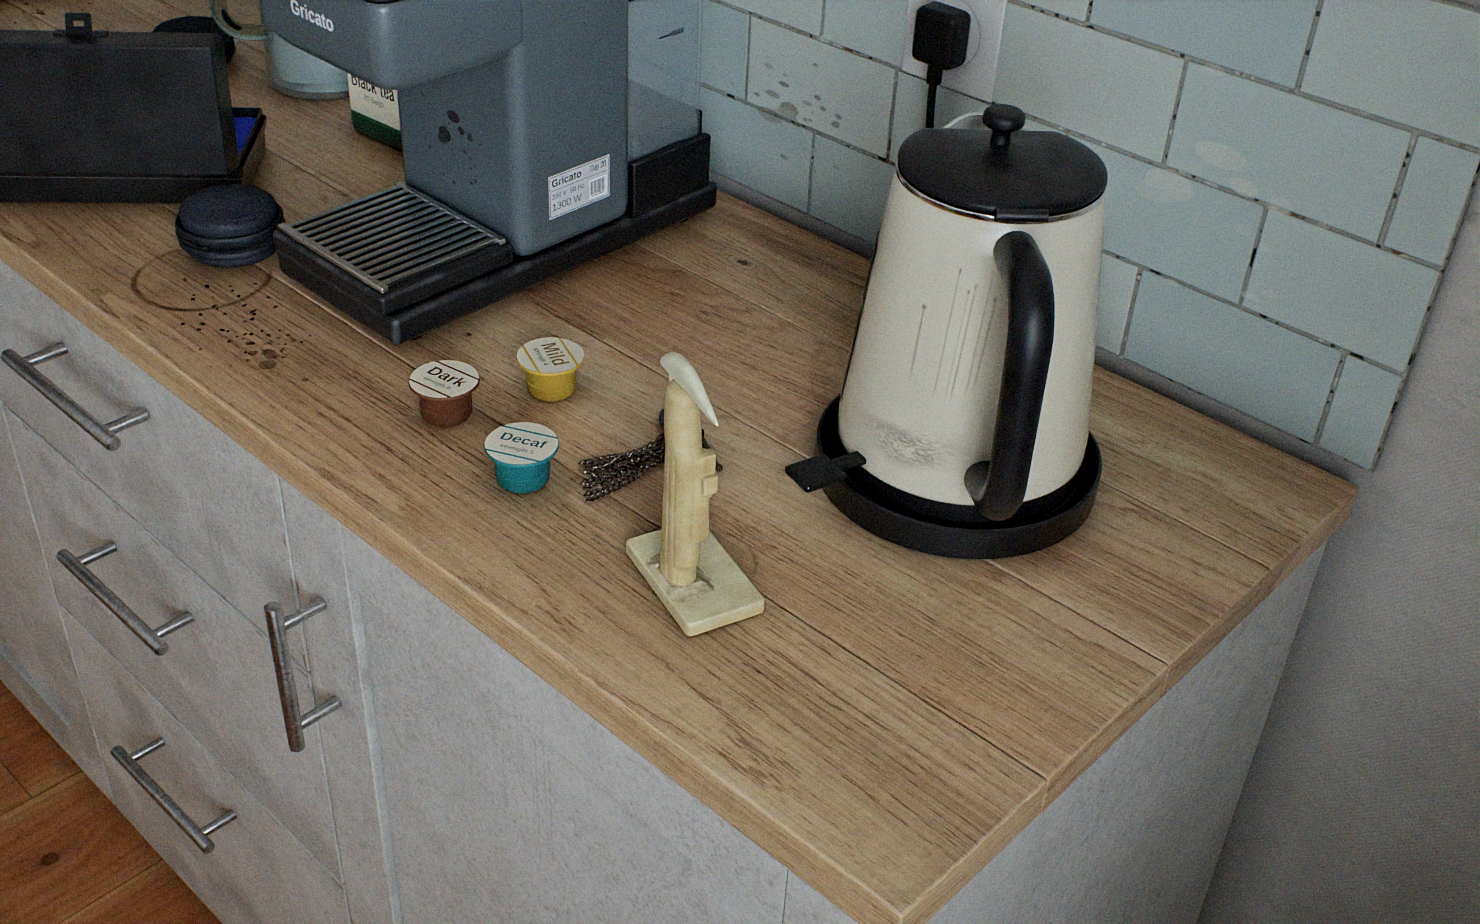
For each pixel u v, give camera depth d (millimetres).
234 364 1062
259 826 1391
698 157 1223
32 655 1765
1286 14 917
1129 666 849
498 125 1080
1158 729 921
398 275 1069
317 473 965
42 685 1789
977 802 765
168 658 1379
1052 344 788
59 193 1237
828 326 1134
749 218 1270
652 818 866
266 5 1030
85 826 1837
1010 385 797
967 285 843
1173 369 1076
